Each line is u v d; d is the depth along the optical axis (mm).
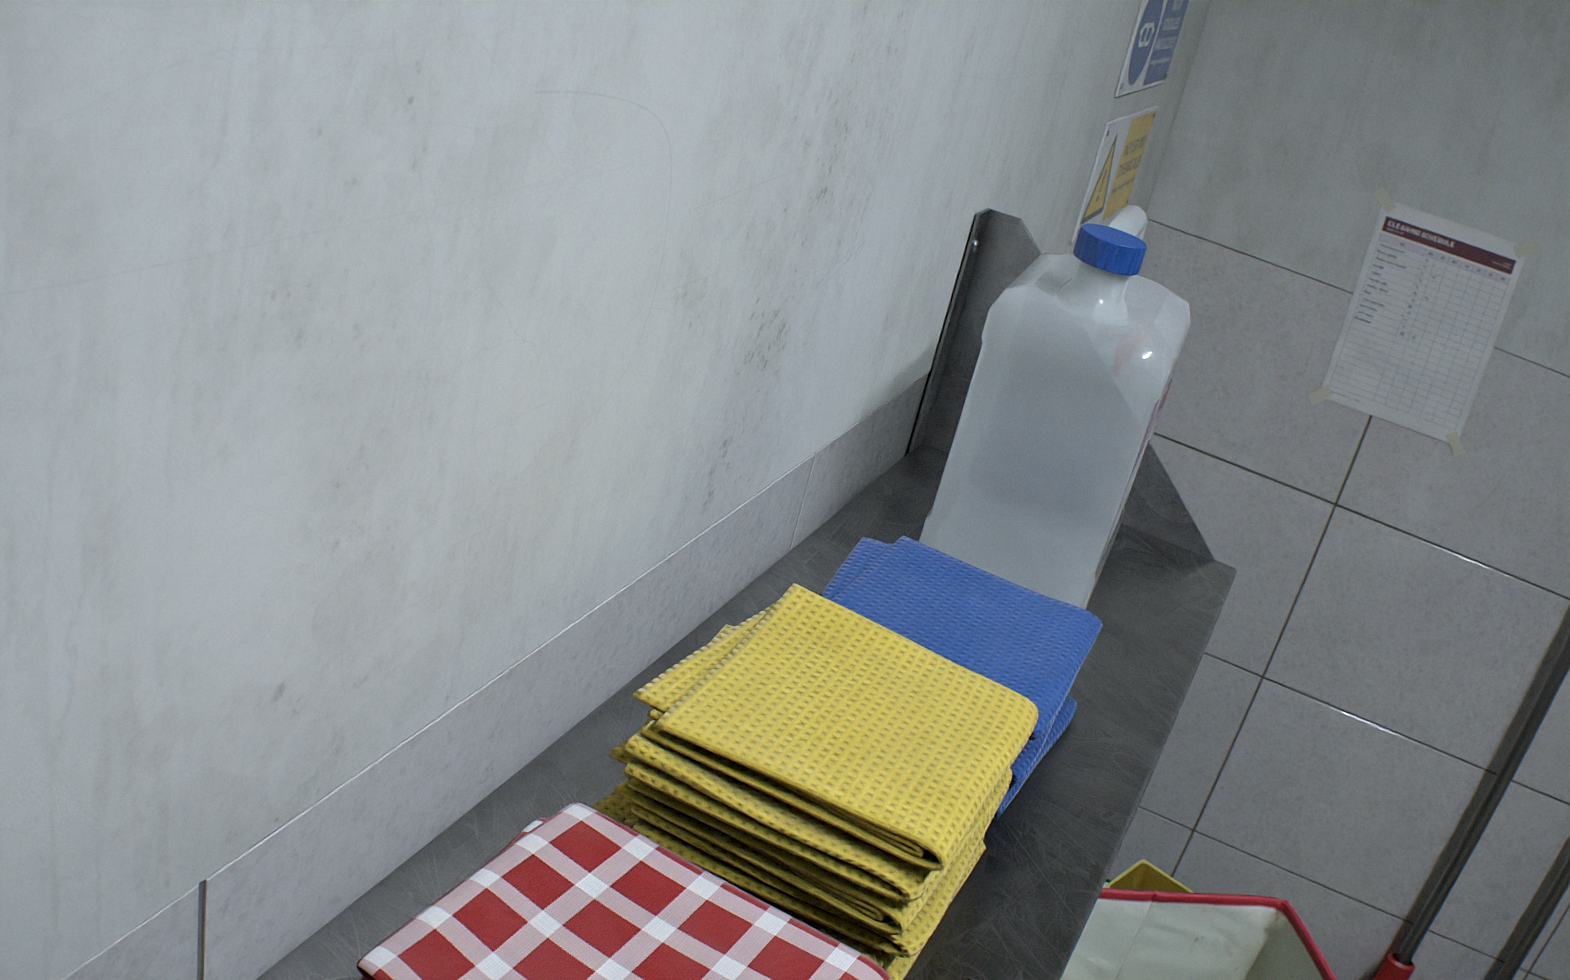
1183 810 2312
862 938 660
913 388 1245
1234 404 2105
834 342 1006
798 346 943
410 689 647
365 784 641
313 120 451
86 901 483
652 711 688
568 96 583
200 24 391
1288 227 2001
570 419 693
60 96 356
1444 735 2087
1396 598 2069
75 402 402
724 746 665
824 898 654
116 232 393
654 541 845
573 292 649
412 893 676
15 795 433
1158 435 2171
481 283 578
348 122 467
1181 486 2174
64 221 374
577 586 771
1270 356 2062
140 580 456
